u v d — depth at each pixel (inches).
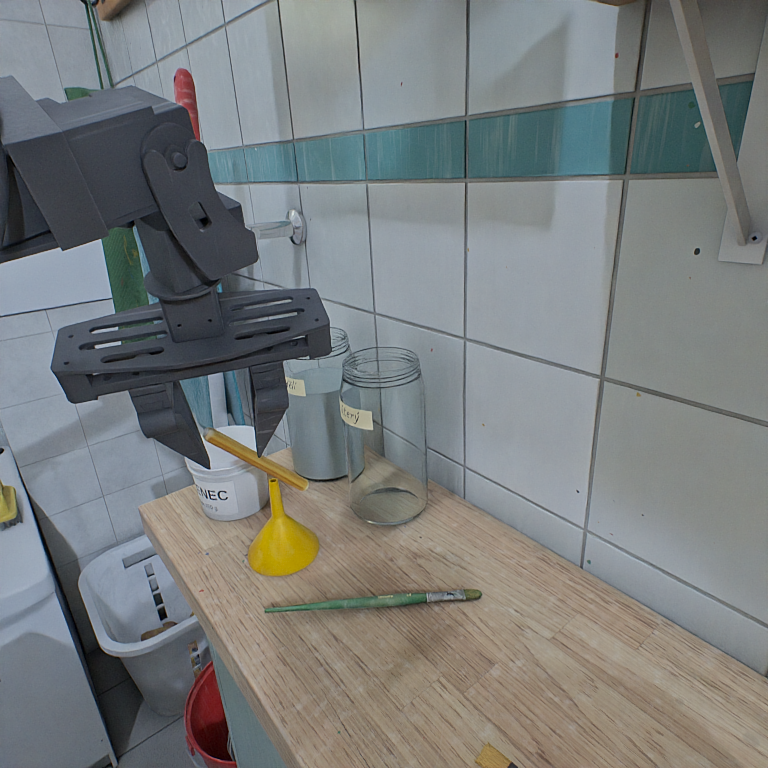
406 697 15.08
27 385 47.70
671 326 14.55
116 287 43.94
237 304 12.82
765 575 14.51
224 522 23.00
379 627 17.38
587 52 14.29
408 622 17.50
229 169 33.04
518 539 21.03
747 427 13.79
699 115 12.70
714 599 15.90
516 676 15.52
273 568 19.78
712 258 13.31
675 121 13.12
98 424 52.35
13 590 37.17
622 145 14.24
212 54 30.55
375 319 25.42
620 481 17.21
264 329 12.13
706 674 15.35
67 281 47.31
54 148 7.63
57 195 7.96
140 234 10.45
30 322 46.55
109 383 11.48
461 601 18.22
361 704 14.96
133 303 45.62
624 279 15.21
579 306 16.57
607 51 13.89
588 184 15.26
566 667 15.72
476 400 21.41
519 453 20.36
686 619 16.77
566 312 17.00
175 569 20.84
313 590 19.03
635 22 13.21
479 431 21.79
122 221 8.88
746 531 14.56
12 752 40.47
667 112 13.20
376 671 15.89
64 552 53.69
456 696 15.04
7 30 40.75
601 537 18.51
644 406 15.82
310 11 22.73
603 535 18.36
